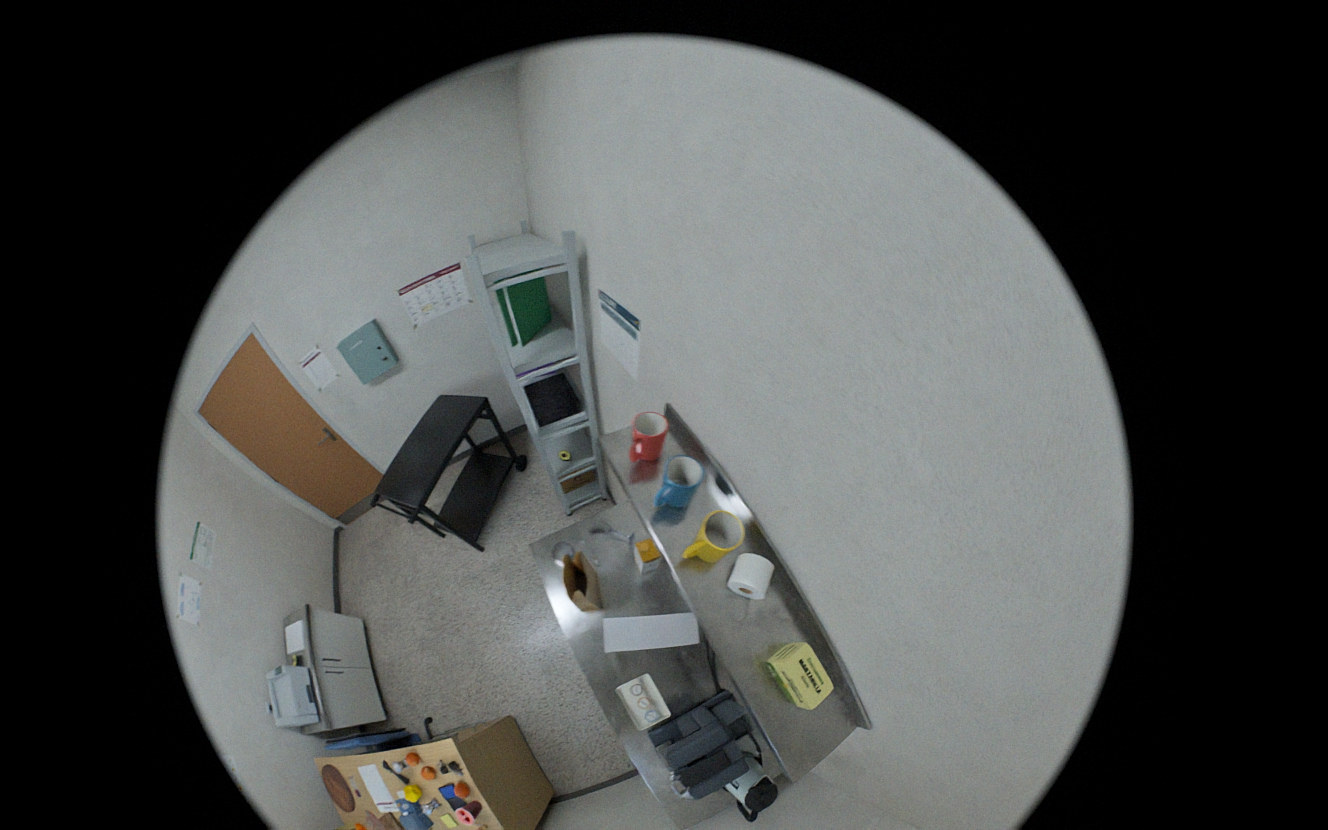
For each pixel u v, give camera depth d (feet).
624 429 2.164
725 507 1.905
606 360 3.061
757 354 1.130
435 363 4.694
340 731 2.958
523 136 1.257
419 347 4.134
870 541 0.973
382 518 6.564
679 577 1.686
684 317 1.449
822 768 1.907
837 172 0.270
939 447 0.555
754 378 1.233
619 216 1.302
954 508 0.560
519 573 6.214
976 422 0.400
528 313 2.999
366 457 5.235
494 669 5.218
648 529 1.841
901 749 0.882
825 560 1.292
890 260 0.381
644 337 2.006
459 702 4.763
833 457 1.015
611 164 0.932
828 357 0.809
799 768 1.151
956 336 0.343
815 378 0.916
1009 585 0.373
